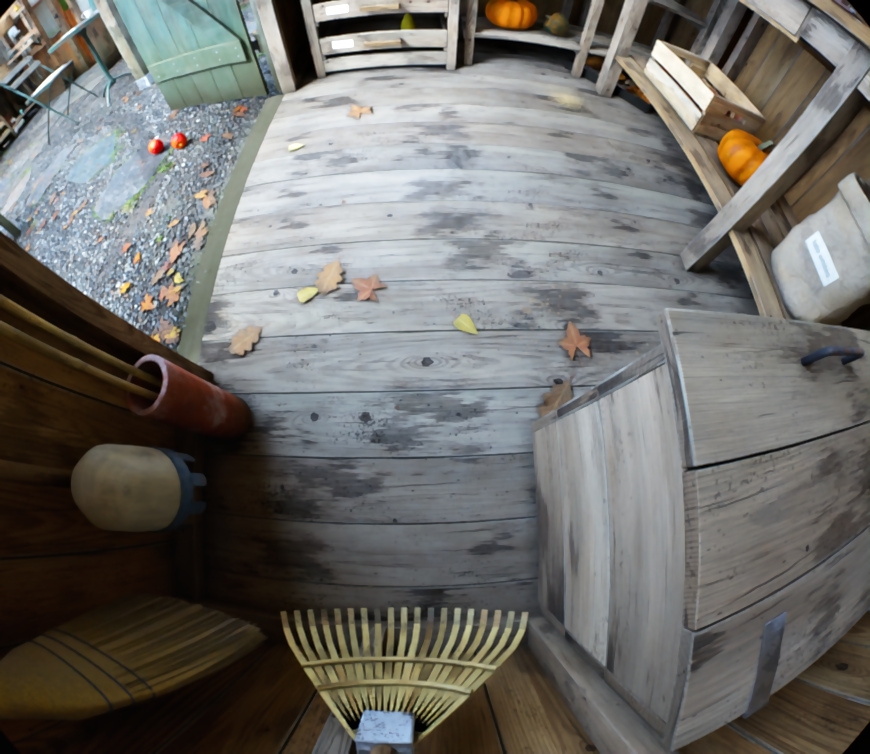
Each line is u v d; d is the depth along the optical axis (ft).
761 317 0.838
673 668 0.640
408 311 2.685
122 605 1.019
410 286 2.749
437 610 2.067
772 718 0.486
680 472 0.805
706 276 2.874
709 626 0.587
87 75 5.853
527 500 2.291
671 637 0.696
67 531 1.099
